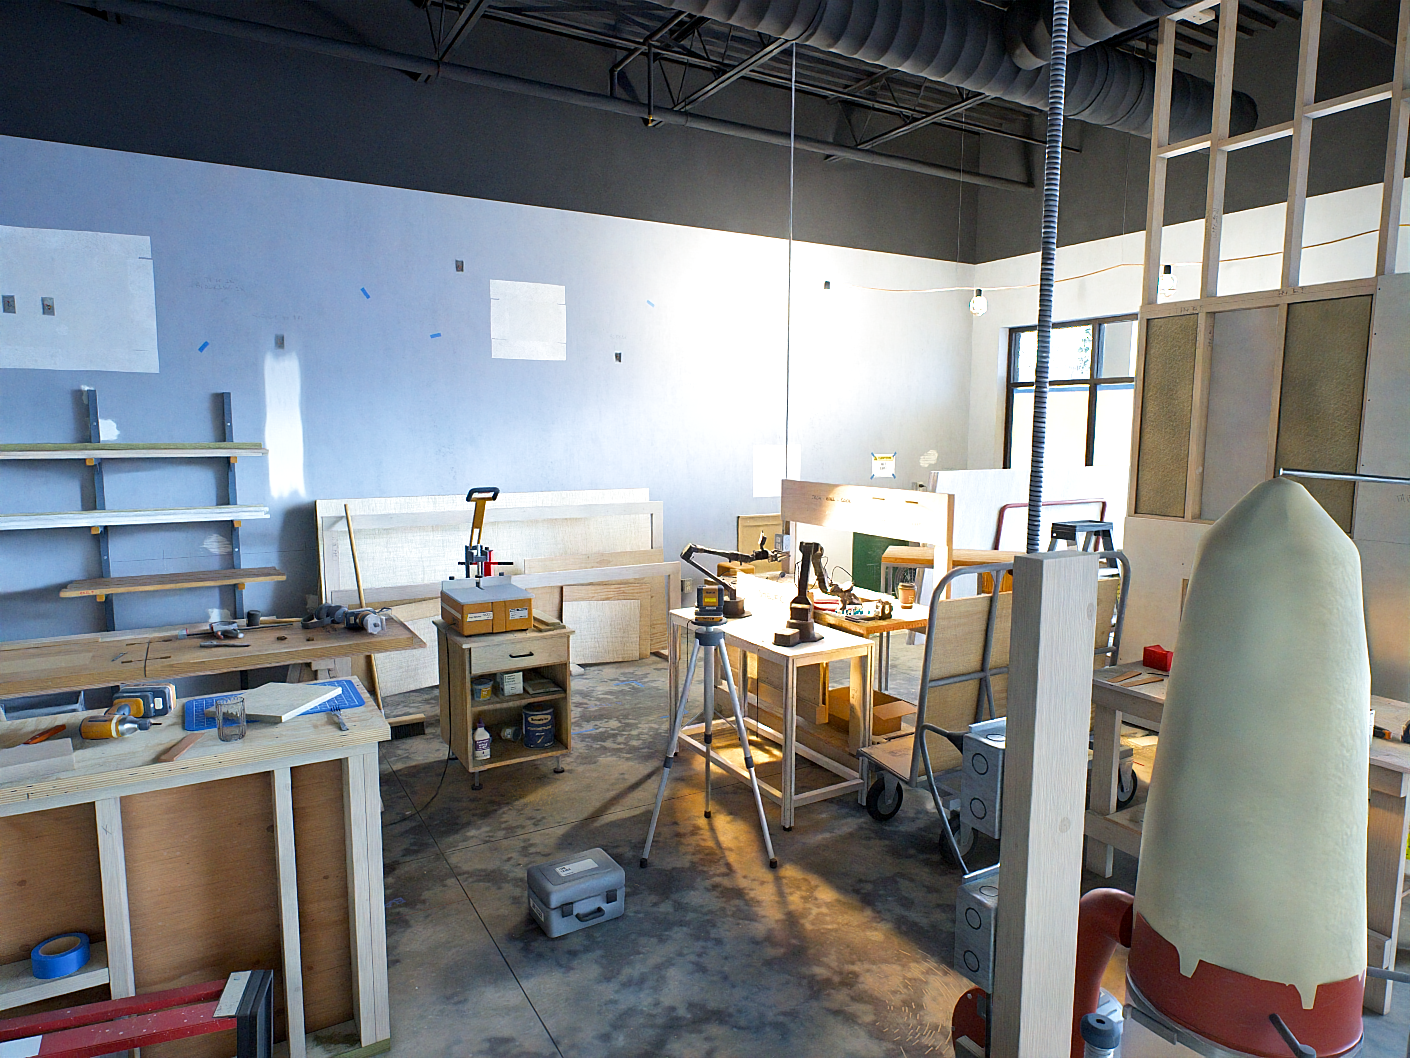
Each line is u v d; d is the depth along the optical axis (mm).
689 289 7131
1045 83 4957
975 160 8545
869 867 3514
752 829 3840
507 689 4353
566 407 6710
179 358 5414
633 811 4015
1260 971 1399
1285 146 6213
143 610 5460
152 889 2258
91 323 5174
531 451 6607
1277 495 1432
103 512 5182
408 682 5765
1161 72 4828
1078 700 933
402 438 6129
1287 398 4376
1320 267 6067
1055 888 947
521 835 3776
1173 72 5455
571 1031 2557
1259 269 6410
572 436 6759
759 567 7762
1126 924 1665
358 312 5900
